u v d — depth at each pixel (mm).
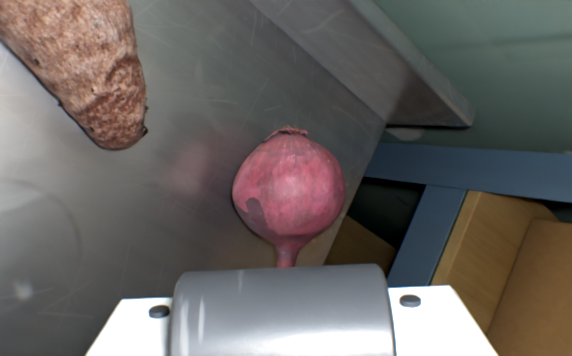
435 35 411
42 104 333
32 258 338
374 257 976
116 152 362
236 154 413
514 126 483
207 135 398
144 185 375
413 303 170
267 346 136
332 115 462
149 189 377
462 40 403
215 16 393
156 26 369
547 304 483
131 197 370
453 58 428
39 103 332
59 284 349
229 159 410
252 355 136
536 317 484
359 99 477
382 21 371
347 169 477
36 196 336
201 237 403
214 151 402
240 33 405
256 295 144
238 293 145
